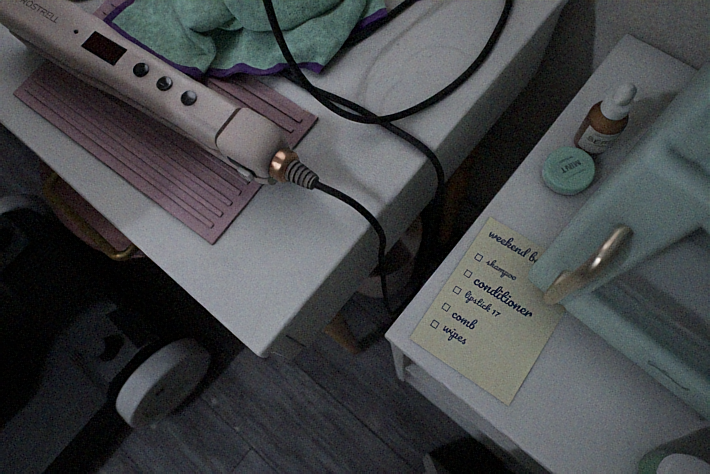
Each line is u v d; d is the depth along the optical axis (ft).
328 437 3.391
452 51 1.336
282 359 3.582
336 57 1.365
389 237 1.590
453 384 1.232
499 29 1.324
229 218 1.235
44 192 1.629
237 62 1.331
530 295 1.276
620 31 1.553
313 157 1.277
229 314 1.170
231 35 1.412
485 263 1.312
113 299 3.183
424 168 1.281
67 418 3.034
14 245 3.275
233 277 1.197
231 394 3.539
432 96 1.276
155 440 3.491
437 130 1.268
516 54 1.322
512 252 1.315
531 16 1.347
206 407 3.528
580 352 1.227
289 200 1.246
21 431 3.036
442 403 3.204
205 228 1.233
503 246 1.322
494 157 2.671
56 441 2.998
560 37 1.730
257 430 3.448
